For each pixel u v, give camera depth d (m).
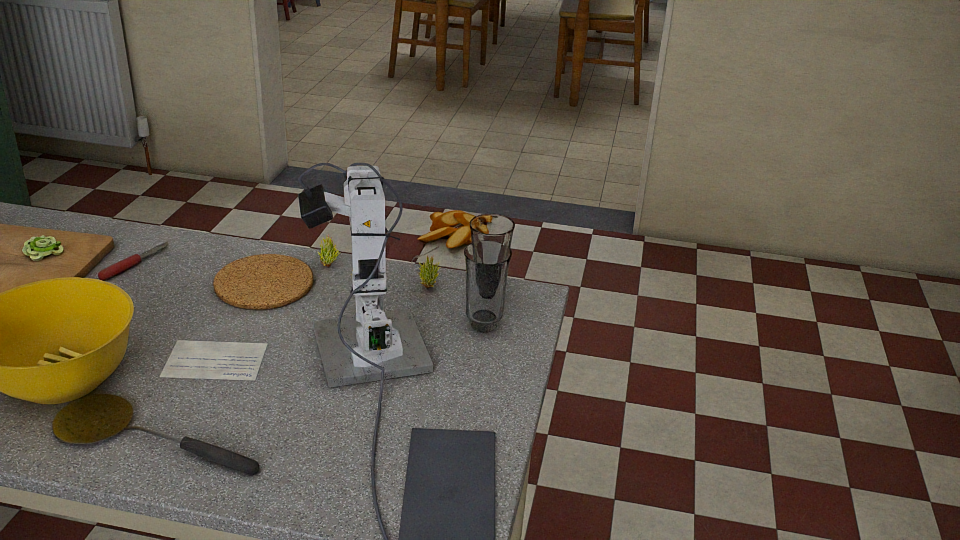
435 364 1.473
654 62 5.441
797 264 3.393
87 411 1.334
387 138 4.261
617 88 5.007
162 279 1.659
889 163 3.191
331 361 1.440
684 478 2.383
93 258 1.677
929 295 3.241
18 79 3.677
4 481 1.230
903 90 3.058
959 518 2.301
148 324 1.535
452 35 5.739
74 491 1.208
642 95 4.927
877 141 3.161
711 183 3.369
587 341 2.902
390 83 4.918
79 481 1.216
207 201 3.627
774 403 2.670
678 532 2.219
